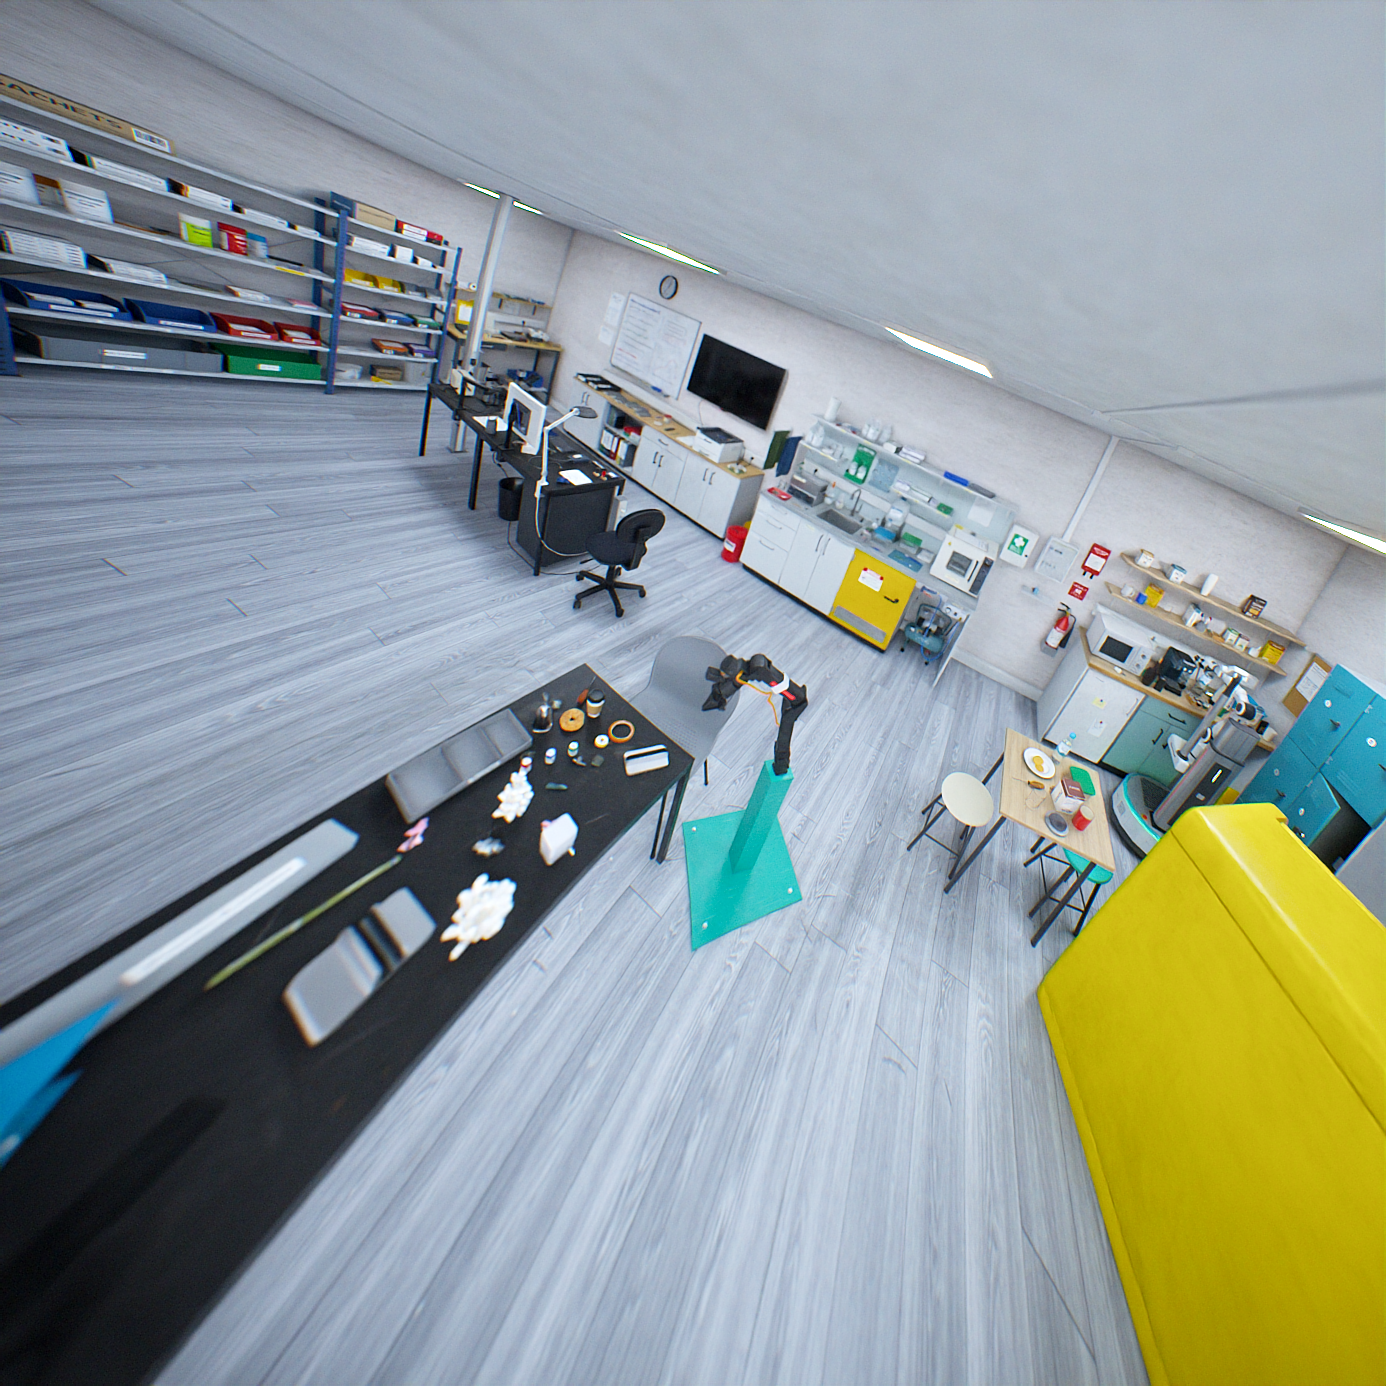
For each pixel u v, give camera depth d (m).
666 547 3.762
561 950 1.215
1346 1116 0.935
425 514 2.647
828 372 4.210
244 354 3.226
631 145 0.634
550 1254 0.971
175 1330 0.640
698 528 4.322
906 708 3.077
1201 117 0.194
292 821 1.296
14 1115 0.657
